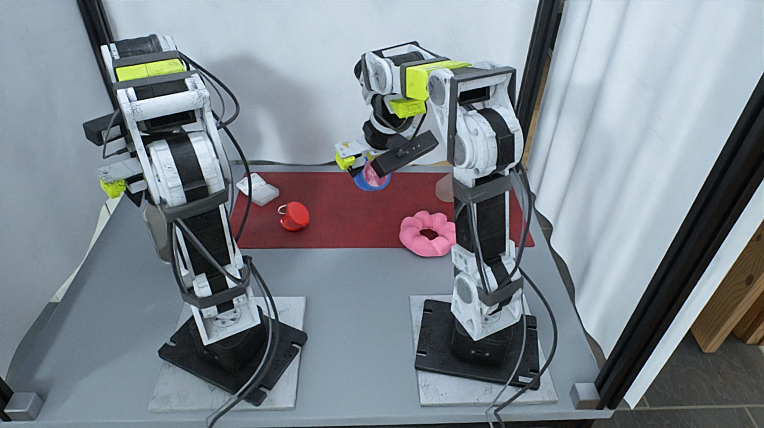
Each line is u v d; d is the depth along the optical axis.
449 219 0.990
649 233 0.633
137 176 0.710
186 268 0.596
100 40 0.891
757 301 1.591
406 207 1.014
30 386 0.683
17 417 0.638
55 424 0.650
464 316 0.685
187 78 0.496
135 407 0.667
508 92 0.596
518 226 0.981
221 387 0.678
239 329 0.674
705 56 0.520
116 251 0.891
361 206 1.011
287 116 1.046
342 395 0.692
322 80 1.003
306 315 0.797
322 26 0.935
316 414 0.670
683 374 1.563
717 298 1.559
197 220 0.552
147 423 0.657
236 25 0.934
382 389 0.702
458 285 0.672
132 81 0.483
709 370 1.577
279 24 0.923
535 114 2.853
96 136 0.667
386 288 0.847
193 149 0.486
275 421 0.666
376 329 0.781
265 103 1.034
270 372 0.695
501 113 0.574
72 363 0.714
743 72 0.476
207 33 0.941
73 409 0.660
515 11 0.926
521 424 0.724
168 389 0.679
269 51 0.958
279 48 0.952
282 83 0.999
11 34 0.698
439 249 0.888
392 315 0.803
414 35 0.952
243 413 0.667
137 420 0.653
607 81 0.733
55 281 0.809
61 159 0.820
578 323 0.804
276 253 0.902
